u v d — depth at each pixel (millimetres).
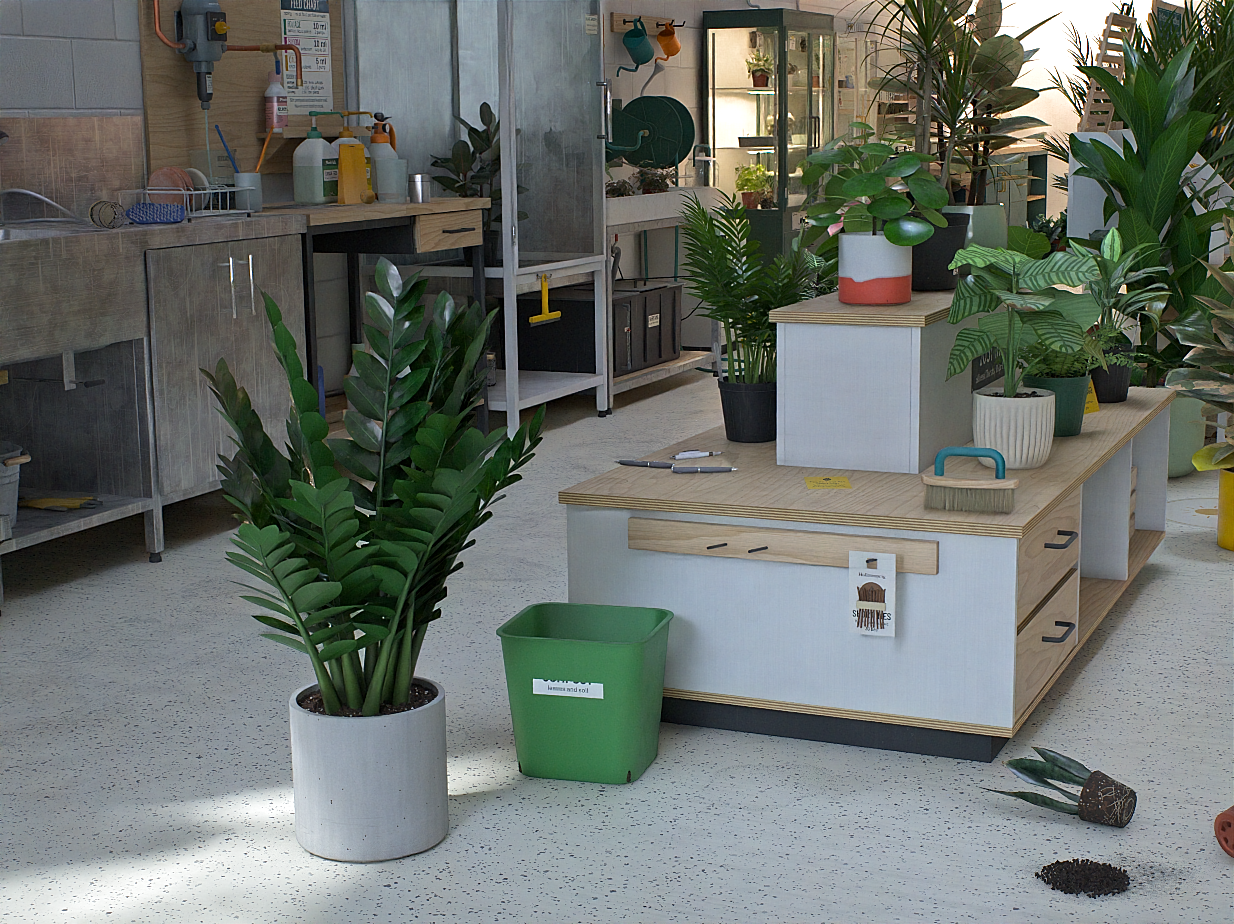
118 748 3640
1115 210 6420
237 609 4671
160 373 5109
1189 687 3927
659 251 9387
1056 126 15338
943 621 3424
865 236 3895
